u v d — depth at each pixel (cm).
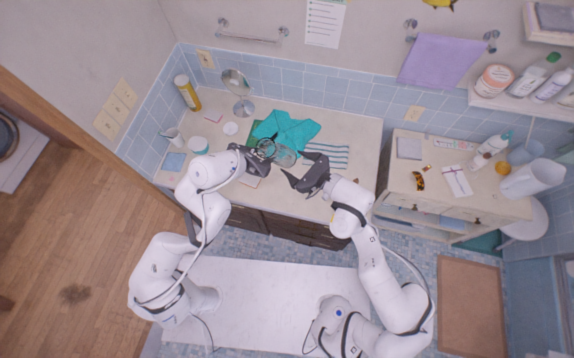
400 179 135.8
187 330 123.7
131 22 101.7
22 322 187.6
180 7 113.2
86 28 85.0
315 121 145.4
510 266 189.5
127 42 101.8
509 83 96.2
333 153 135.2
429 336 73.5
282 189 130.1
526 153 126.8
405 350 70.1
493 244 199.7
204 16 114.3
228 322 124.6
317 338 94.3
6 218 218.4
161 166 136.8
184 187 62.5
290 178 83.7
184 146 141.2
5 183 218.9
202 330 123.0
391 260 197.7
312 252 201.4
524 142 127.9
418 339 72.3
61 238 210.6
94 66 90.5
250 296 128.8
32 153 234.2
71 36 81.0
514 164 135.6
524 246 180.5
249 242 205.6
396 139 144.3
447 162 138.9
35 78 73.9
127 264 201.4
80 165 236.2
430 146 142.9
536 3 80.3
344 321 90.8
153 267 64.2
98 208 219.8
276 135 133.7
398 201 144.0
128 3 98.5
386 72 117.7
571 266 157.1
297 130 140.4
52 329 185.4
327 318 96.8
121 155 110.1
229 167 63.7
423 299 69.3
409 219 172.2
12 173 222.3
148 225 213.0
